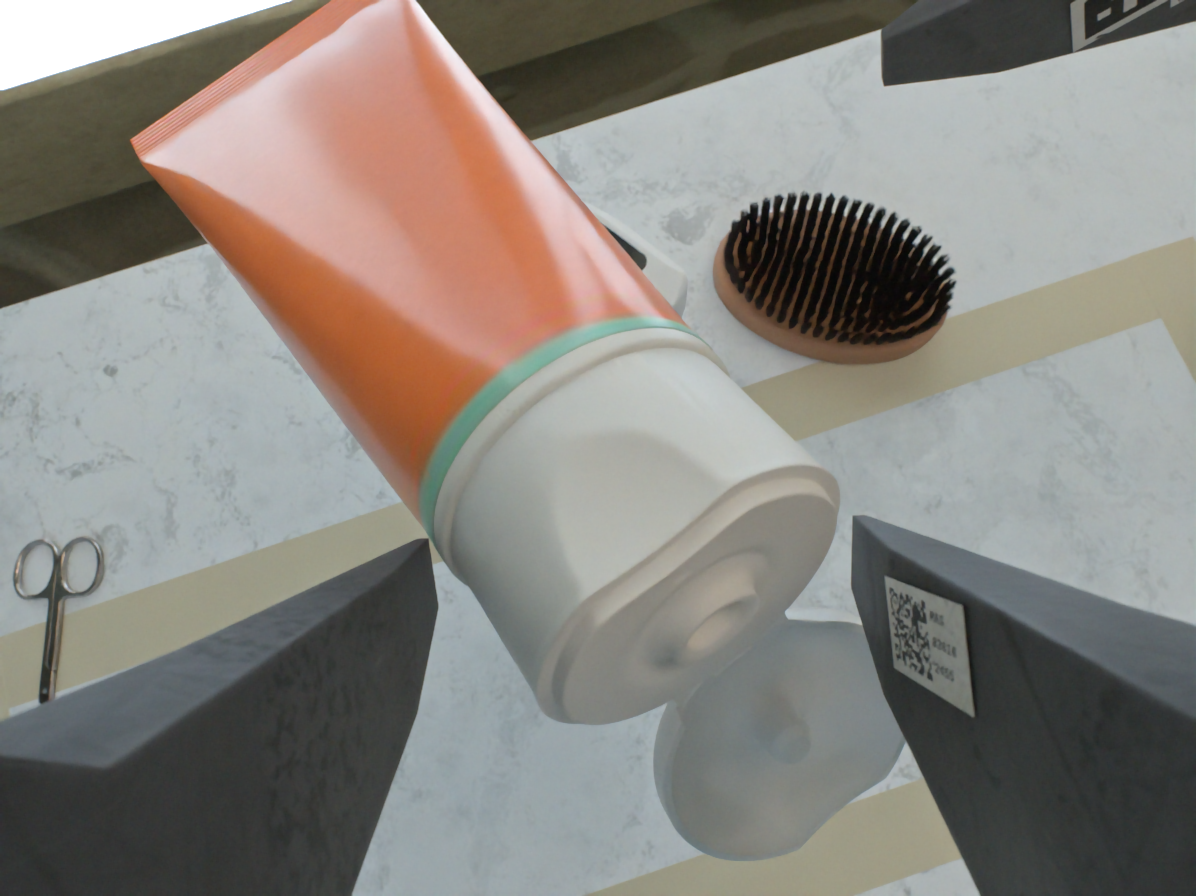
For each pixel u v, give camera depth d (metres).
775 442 0.081
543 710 0.084
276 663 0.070
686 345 0.090
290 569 0.382
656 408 0.080
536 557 0.077
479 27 0.606
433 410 0.088
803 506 0.081
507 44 0.631
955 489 0.378
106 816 0.052
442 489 0.087
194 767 0.060
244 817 0.066
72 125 0.570
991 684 0.071
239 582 0.382
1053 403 0.385
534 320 0.087
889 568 0.089
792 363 0.396
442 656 0.370
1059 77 0.426
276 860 0.070
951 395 0.388
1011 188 0.412
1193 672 0.055
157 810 0.056
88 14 0.540
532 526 0.078
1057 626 0.064
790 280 0.374
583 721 0.087
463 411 0.085
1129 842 0.056
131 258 0.806
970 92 0.426
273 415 0.401
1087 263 0.401
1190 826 0.051
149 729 0.057
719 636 0.089
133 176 0.634
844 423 0.387
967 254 0.405
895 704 0.092
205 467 0.396
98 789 0.051
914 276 0.373
